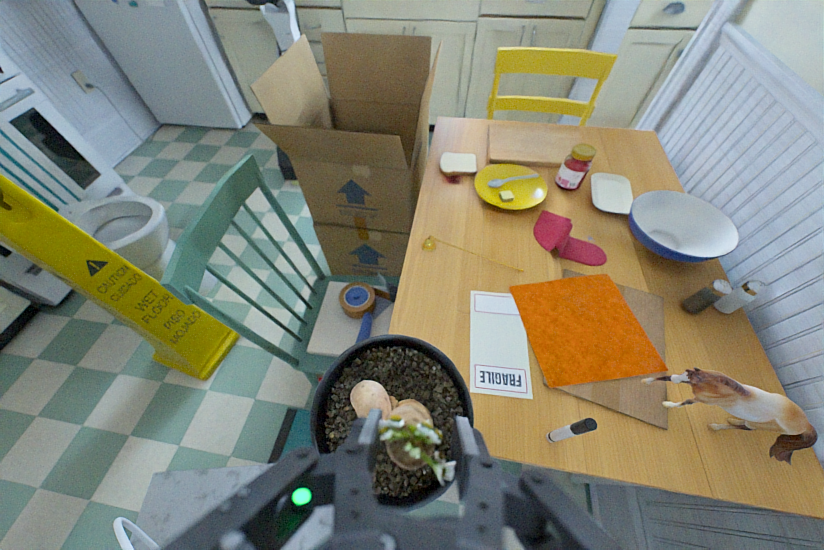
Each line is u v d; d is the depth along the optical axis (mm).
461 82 2018
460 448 137
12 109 1278
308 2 1806
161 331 1136
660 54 1670
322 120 1237
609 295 653
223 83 2203
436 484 197
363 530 79
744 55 734
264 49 2062
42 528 1068
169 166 2236
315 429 215
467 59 1907
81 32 1978
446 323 633
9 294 1393
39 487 1136
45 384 1352
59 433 1239
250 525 87
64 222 811
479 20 1741
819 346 521
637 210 741
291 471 107
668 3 1500
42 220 771
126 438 1223
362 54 1133
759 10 724
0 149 1216
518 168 888
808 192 569
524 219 795
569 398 545
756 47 701
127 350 1434
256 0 1342
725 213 735
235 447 1196
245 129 2496
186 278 556
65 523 1074
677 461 487
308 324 978
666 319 627
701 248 688
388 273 1507
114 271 947
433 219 803
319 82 1191
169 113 2414
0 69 1213
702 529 688
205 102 2284
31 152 1306
